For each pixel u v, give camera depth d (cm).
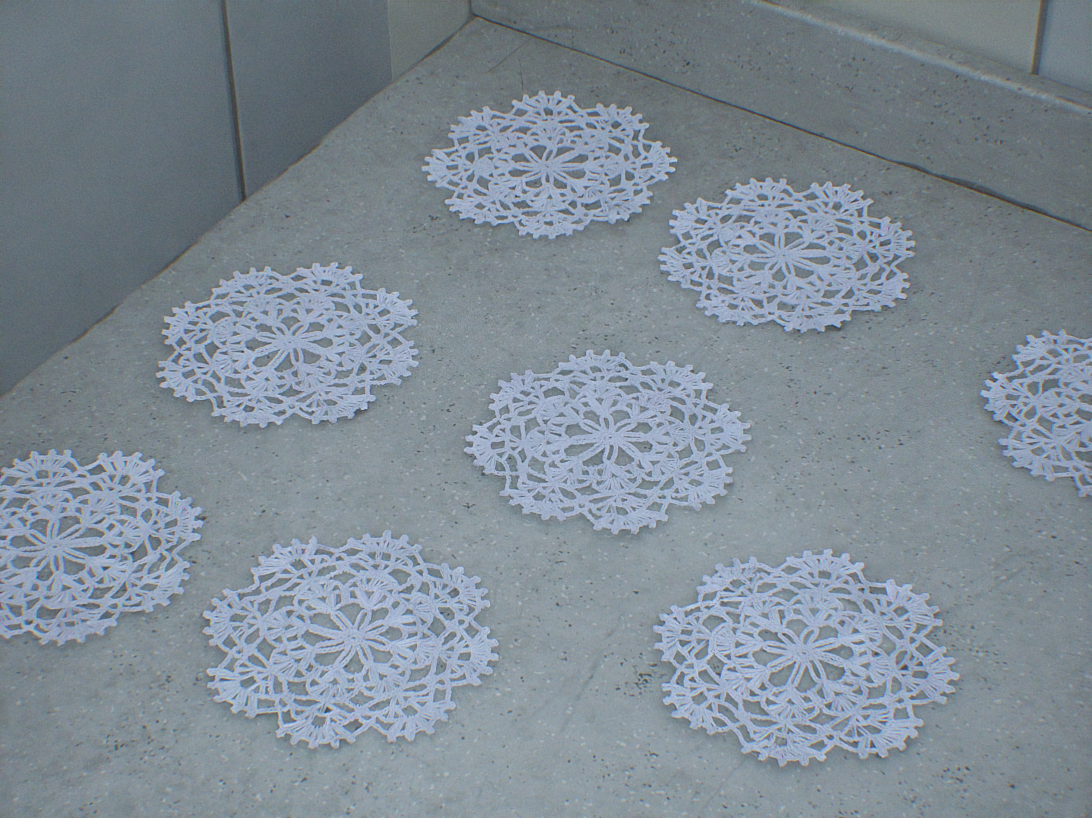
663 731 92.3
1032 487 101.3
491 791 90.4
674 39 120.4
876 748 91.1
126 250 120.9
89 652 95.6
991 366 106.8
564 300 110.5
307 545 99.2
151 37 116.8
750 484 101.7
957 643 95.2
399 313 109.7
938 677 93.8
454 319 109.6
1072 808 89.4
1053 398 105.0
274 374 106.9
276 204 115.9
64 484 102.4
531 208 115.0
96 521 100.8
